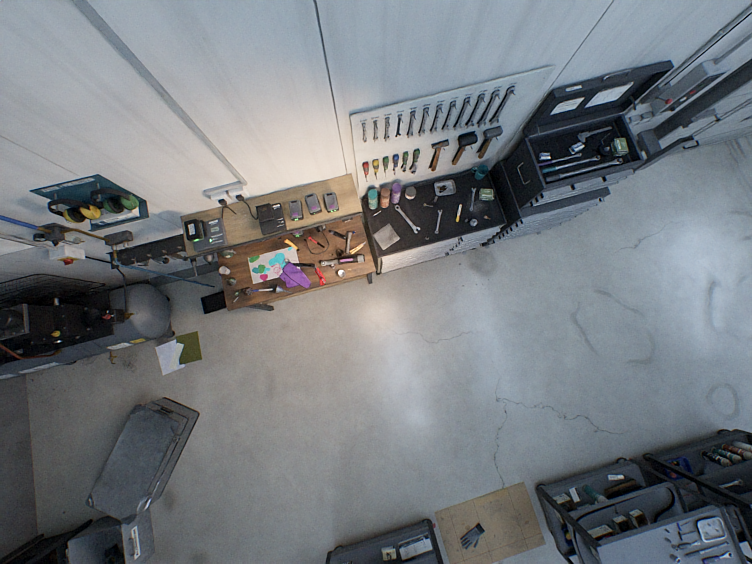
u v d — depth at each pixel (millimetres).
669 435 2956
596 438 2949
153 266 2643
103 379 3031
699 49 1721
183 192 1720
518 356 3077
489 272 3221
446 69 1360
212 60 1037
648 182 3395
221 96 1183
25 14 793
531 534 2806
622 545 2057
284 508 2841
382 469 2899
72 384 3022
